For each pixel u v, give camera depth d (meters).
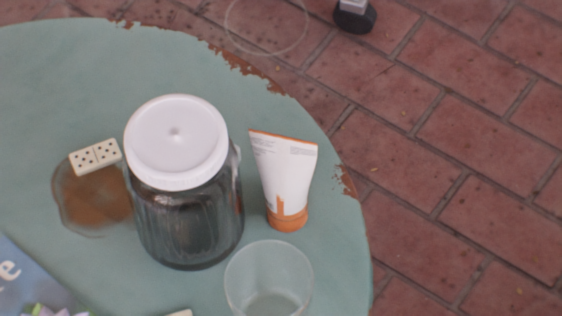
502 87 2.250
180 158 1.165
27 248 1.320
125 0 2.367
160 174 1.157
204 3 2.360
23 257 1.304
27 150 1.377
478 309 2.051
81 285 1.298
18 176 1.362
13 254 1.306
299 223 1.312
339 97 2.253
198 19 2.341
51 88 1.414
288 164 1.238
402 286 2.074
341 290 1.287
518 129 2.211
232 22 2.334
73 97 1.407
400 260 2.097
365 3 2.239
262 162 1.247
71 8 2.364
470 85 2.254
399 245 2.110
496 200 2.143
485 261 2.093
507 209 2.134
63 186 1.353
